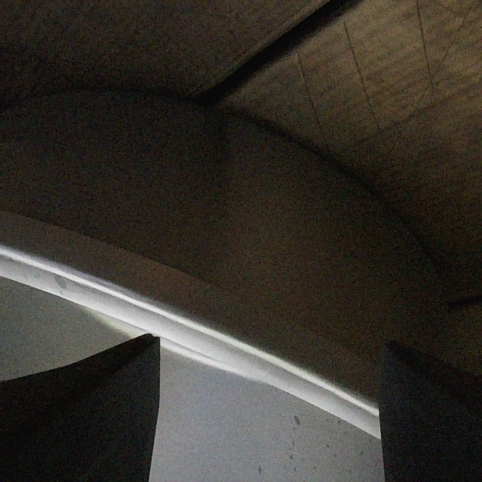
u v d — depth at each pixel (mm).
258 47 206
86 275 153
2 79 264
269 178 213
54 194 190
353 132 225
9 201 188
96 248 157
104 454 70
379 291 211
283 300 183
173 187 197
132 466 83
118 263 155
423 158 224
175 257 178
